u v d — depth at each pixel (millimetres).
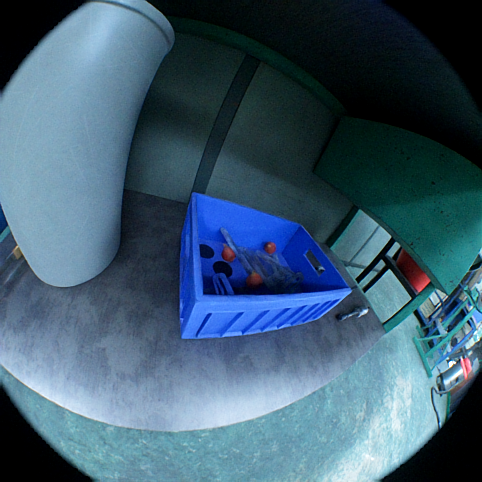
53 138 69
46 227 113
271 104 456
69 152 98
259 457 150
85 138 108
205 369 217
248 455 154
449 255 124
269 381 232
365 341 395
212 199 403
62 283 175
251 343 292
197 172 581
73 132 88
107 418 78
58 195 111
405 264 604
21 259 132
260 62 344
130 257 327
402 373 433
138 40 65
